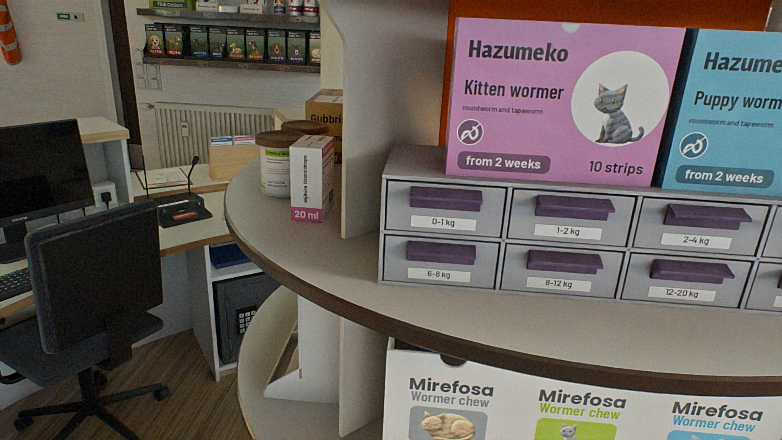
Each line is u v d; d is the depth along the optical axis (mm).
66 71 5114
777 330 480
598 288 511
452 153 489
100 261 1736
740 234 480
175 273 2718
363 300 497
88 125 2353
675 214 461
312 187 658
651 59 449
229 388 2434
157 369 2538
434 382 606
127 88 5235
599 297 514
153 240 1893
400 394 616
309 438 731
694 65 446
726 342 457
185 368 2554
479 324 467
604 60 452
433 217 499
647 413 596
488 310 490
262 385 829
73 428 2044
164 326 2767
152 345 2714
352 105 577
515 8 621
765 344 457
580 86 461
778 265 487
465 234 503
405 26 591
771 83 447
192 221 2301
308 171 651
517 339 447
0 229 2152
